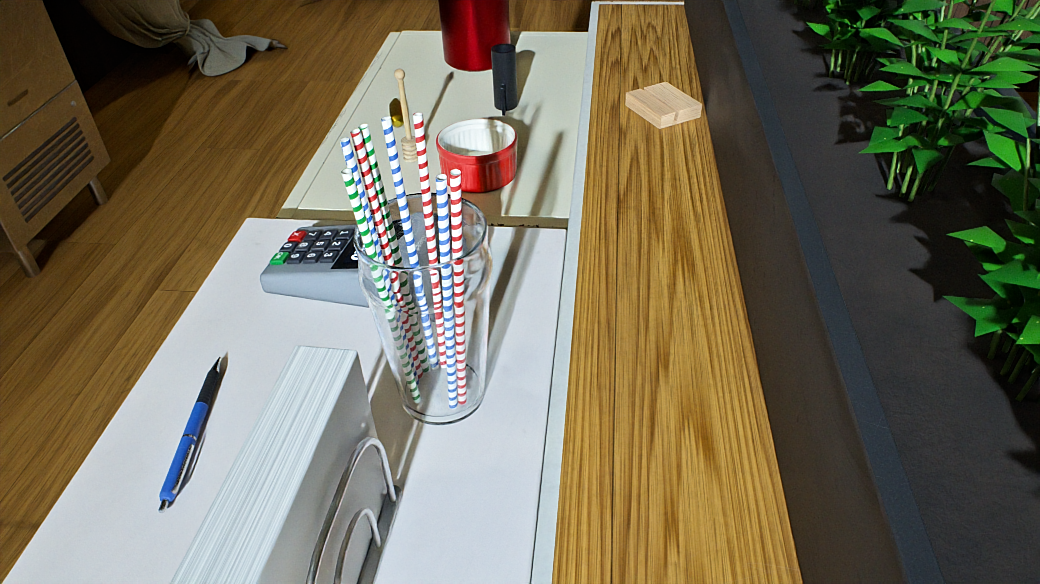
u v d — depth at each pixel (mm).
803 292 415
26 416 1803
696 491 488
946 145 445
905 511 277
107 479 521
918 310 392
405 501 499
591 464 507
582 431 529
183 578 322
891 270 417
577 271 665
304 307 653
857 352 339
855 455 327
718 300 629
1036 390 348
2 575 1486
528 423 546
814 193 478
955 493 308
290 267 655
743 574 443
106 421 1782
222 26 3713
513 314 637
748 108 581
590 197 754
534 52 1138
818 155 513
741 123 616
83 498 510
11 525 1573
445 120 981
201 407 557
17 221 2094
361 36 3552
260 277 657
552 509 483
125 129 2914
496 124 876
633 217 725
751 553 453
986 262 343
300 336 625
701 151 815
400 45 1177
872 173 493
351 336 623
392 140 472
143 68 3355
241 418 559
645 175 782
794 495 449
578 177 787
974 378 355
